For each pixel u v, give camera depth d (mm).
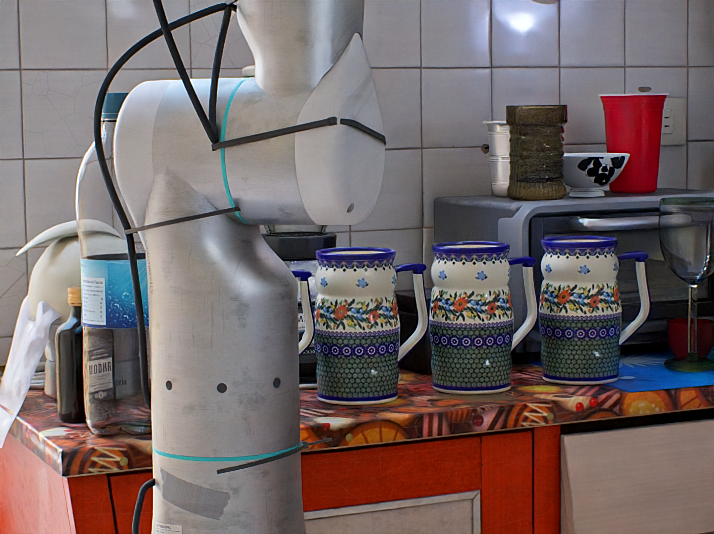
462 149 2248
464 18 2232
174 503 1314
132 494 1594
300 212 1275
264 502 1310
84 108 2024
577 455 1786
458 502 1752
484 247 1790
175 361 1300
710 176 2423
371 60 2179
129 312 1583
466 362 1800
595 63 2324
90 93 2026
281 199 1268
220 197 1285
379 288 1748
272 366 1306
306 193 1257
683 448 1842
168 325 1302
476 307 1792
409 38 2200
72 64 2013
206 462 1298
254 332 1294
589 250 1842
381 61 2186
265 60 1279
